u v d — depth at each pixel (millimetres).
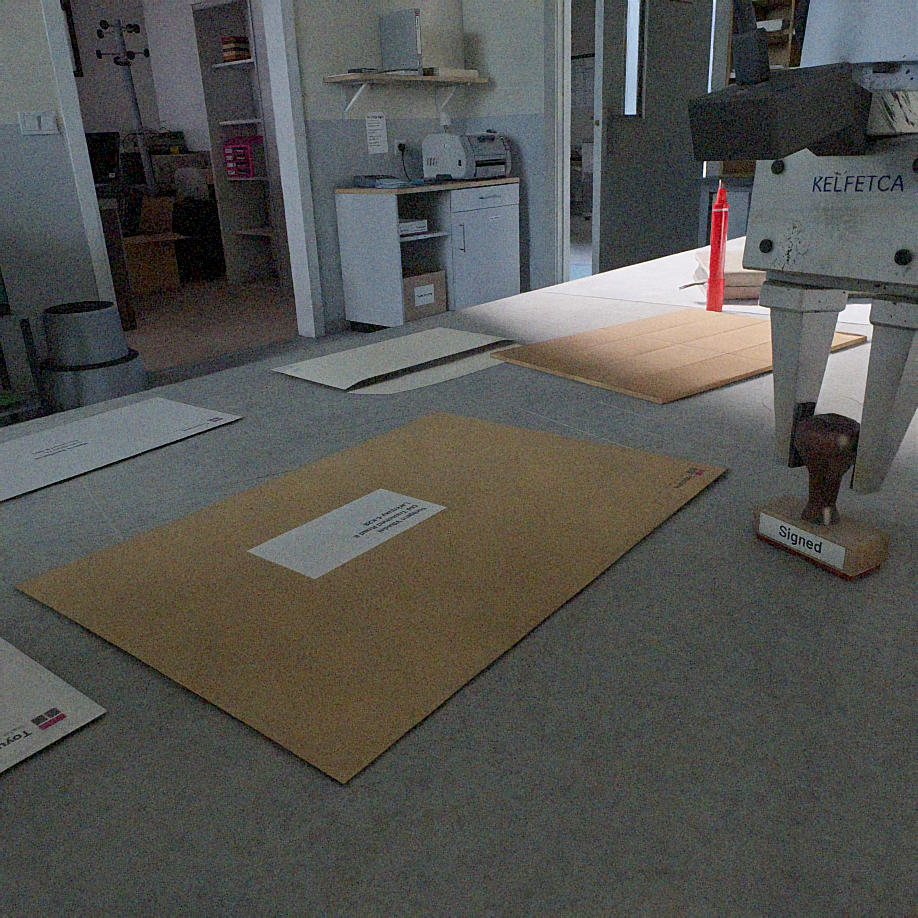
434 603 371
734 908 224
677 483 487
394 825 256
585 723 297
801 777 268
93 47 6682
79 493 518
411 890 234
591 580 388
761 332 832
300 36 4093
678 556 411
